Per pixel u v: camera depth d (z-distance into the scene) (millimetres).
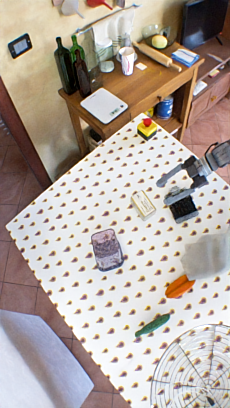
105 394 1312
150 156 1035
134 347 728
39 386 752
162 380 674
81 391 1061
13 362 731
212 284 789
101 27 1136
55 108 1403
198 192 943
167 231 887
